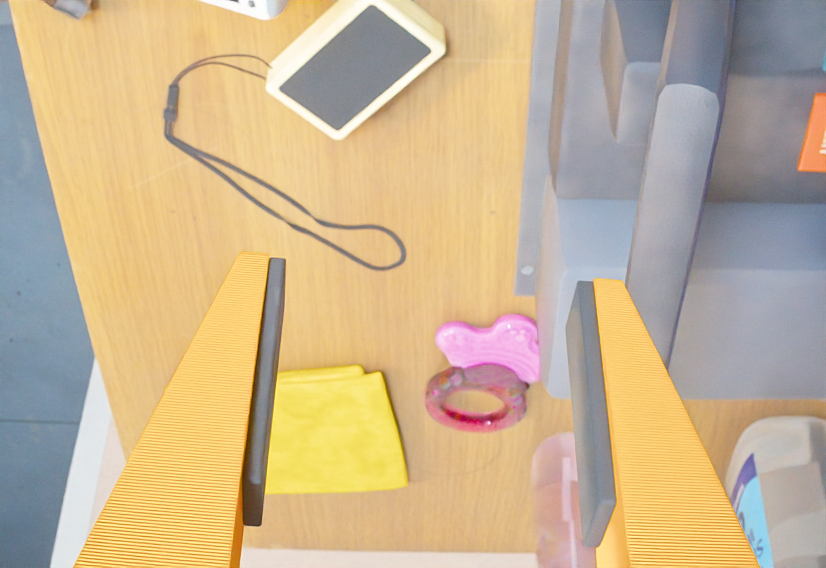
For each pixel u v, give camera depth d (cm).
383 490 96.9
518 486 96.2
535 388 87.8
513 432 91.4
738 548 12.4
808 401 88.5
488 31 66.7
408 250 78.5
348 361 86.1
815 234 67.1
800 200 67.8
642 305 45.7
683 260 43.7
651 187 41.8
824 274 65.8
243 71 68.7
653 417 13.6
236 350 13.8
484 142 72.2
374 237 77.8
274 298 14.5
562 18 63.1
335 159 73.3
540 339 74.3
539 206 75.0
